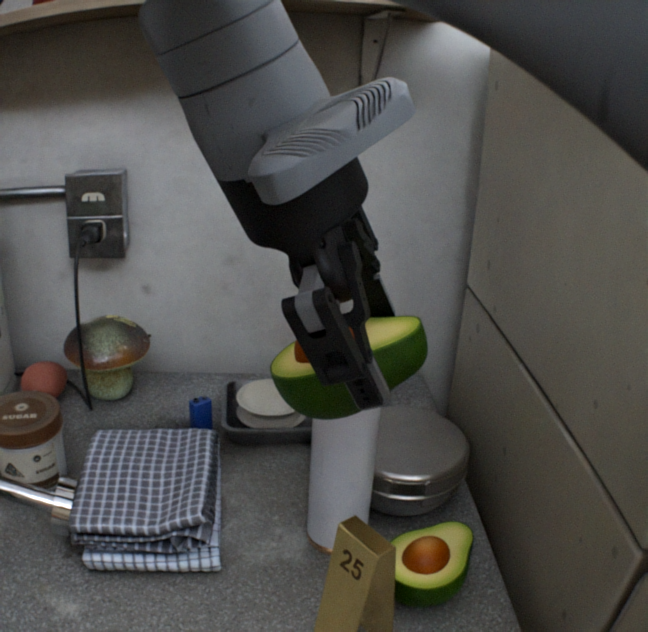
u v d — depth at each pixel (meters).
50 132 0.824
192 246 0.913
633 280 0.435
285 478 0.744
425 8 0.107
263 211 0.323
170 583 0.578
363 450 0.578
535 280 0.631
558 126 0.558
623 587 0.413
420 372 1.022
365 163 0.876
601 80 0.078
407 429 0.721
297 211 0.320
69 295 0.932
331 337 0.328
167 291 0.940
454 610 0.561
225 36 0.268
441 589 0.532
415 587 0.531
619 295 0.458
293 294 0.954
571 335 0.546
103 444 0.666
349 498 0.597
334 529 0.613
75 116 0.818
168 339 0.973
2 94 0.790
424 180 0.891
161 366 0.992
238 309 0.959
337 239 0.361
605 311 0.481
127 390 0.877
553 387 0.582
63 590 0.548
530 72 0.092
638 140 0.077
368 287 0.436
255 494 0.714
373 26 0.790
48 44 0.766
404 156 0.874
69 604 0.533
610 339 0.472
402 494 0.649
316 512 0.616
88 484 0.610
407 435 0.710
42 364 0.838
